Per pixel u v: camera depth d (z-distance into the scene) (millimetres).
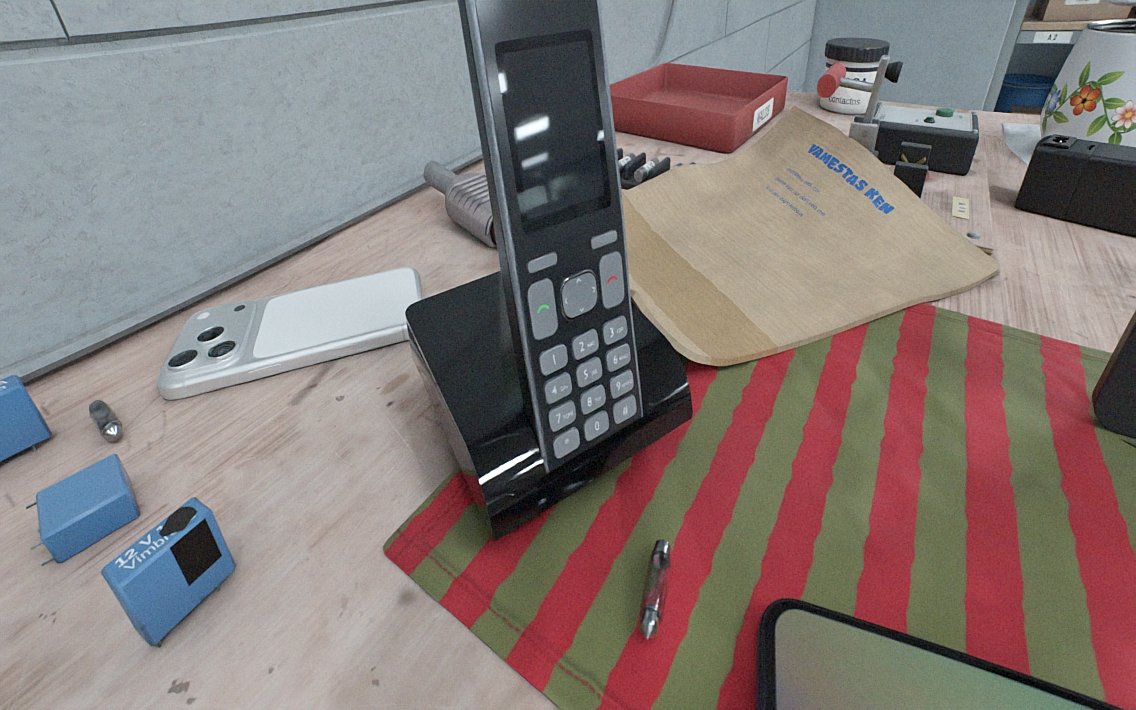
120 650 183
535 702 165
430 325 237
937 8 1754
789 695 151
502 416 200
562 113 178
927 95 1851
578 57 178
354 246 421
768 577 192
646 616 173
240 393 285
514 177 172
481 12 159
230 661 178
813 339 301
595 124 185
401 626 185
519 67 167
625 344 207
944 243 364
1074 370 274
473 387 211
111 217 321
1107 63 461
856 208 399
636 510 218
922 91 1855
